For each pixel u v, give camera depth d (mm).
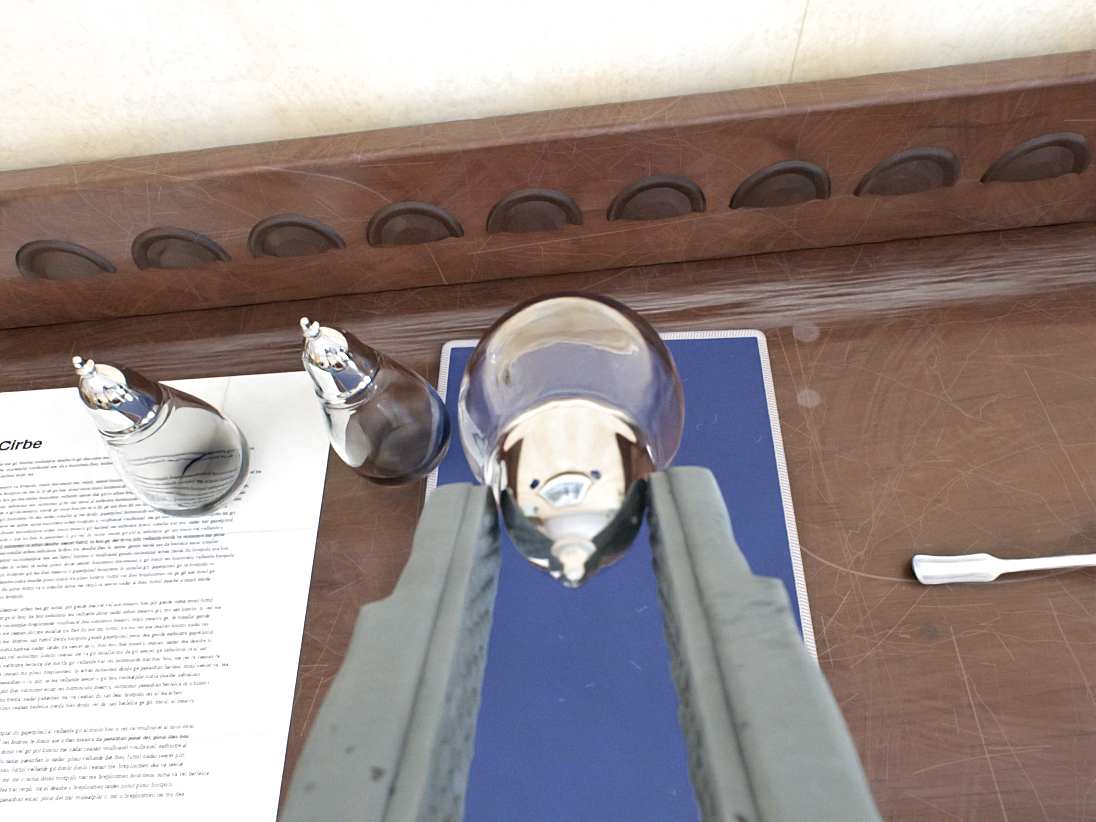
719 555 100
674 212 388
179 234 385
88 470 392
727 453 359
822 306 404
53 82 362
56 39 344
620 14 347
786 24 355
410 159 354
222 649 336
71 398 418
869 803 65
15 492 390
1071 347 377
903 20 356
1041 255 408
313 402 402
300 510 369
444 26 348
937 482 346
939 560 324
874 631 315
